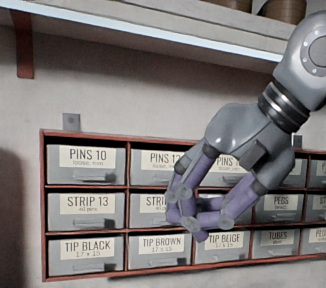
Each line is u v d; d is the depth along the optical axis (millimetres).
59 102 704
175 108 806
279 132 433
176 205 523
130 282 834
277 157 447
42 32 663
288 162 456
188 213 475
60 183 583
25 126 687
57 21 579
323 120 990
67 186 584
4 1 410
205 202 521
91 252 623
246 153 420
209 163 446
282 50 570
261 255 782
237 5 541
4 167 684
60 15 442
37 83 682
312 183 807
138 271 663
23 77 665
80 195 599
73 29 621
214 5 507
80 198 600
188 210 473
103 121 745
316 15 385
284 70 406
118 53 734
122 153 616
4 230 704
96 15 453
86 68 714
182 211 475
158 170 649
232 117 433
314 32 387
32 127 692
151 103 781
